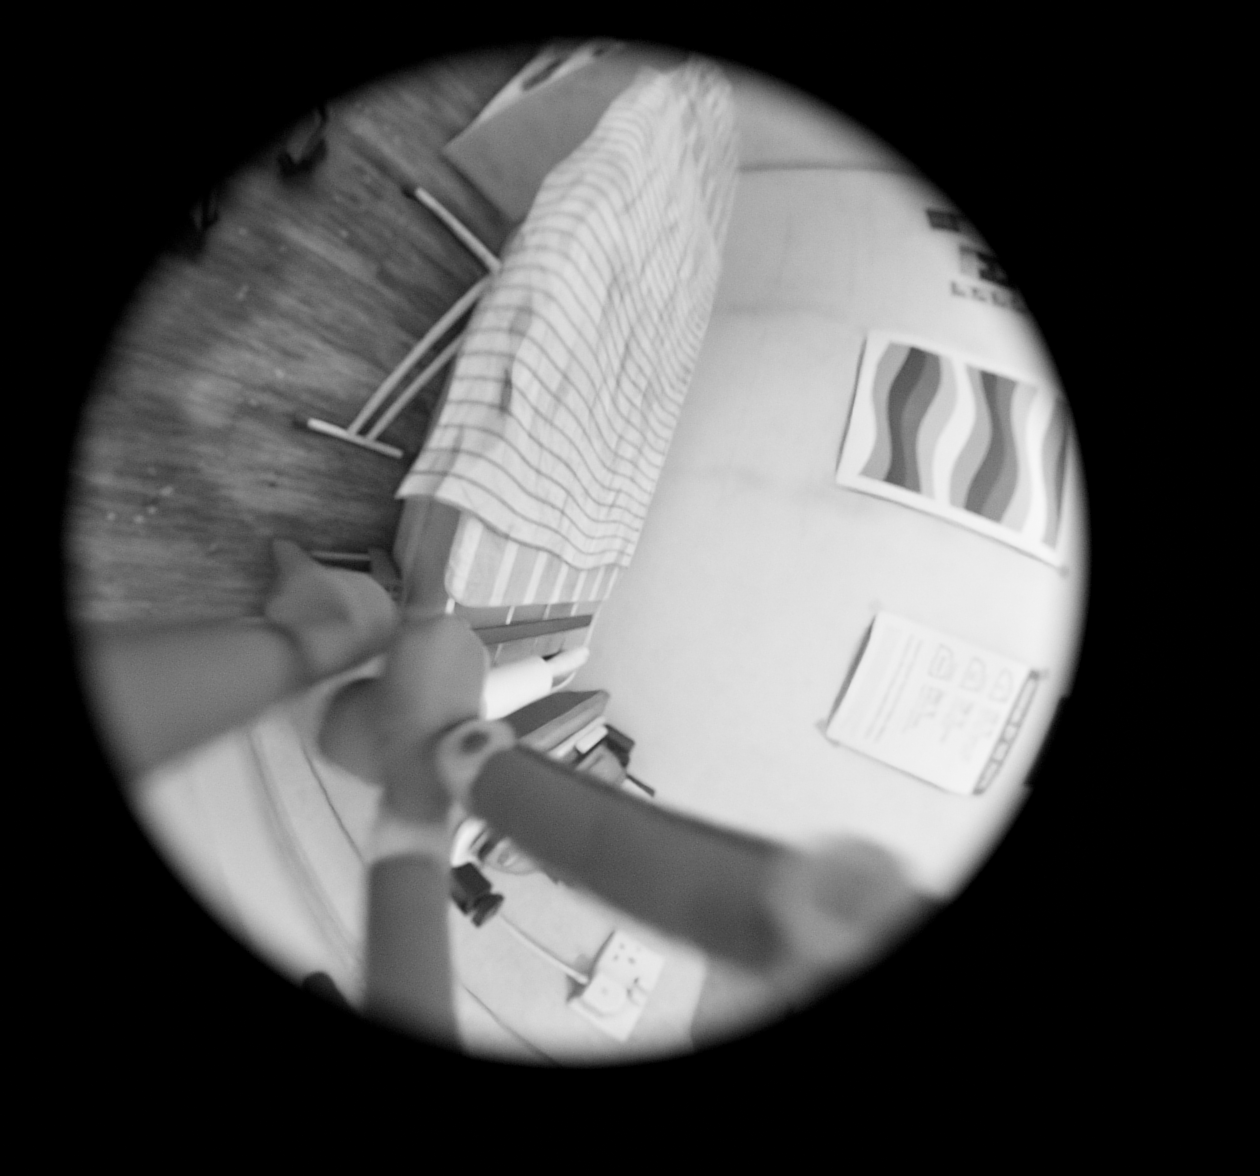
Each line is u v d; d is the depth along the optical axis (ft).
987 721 0.866
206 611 2.011
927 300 1.103
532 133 1.812
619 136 0.674
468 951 0.863
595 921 1.149
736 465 1.684
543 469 0.958
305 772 1.350
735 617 1.614
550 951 0.954
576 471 1.098
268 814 1.190
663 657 1.797
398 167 1.886
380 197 1.940
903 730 1.087
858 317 1.335
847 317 1.369
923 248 1.065
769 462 1.590
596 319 0.914
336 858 1.006
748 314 1.686
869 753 1.152
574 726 1.580
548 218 0.719
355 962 0.698
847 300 1.364
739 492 1.664
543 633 1.330
